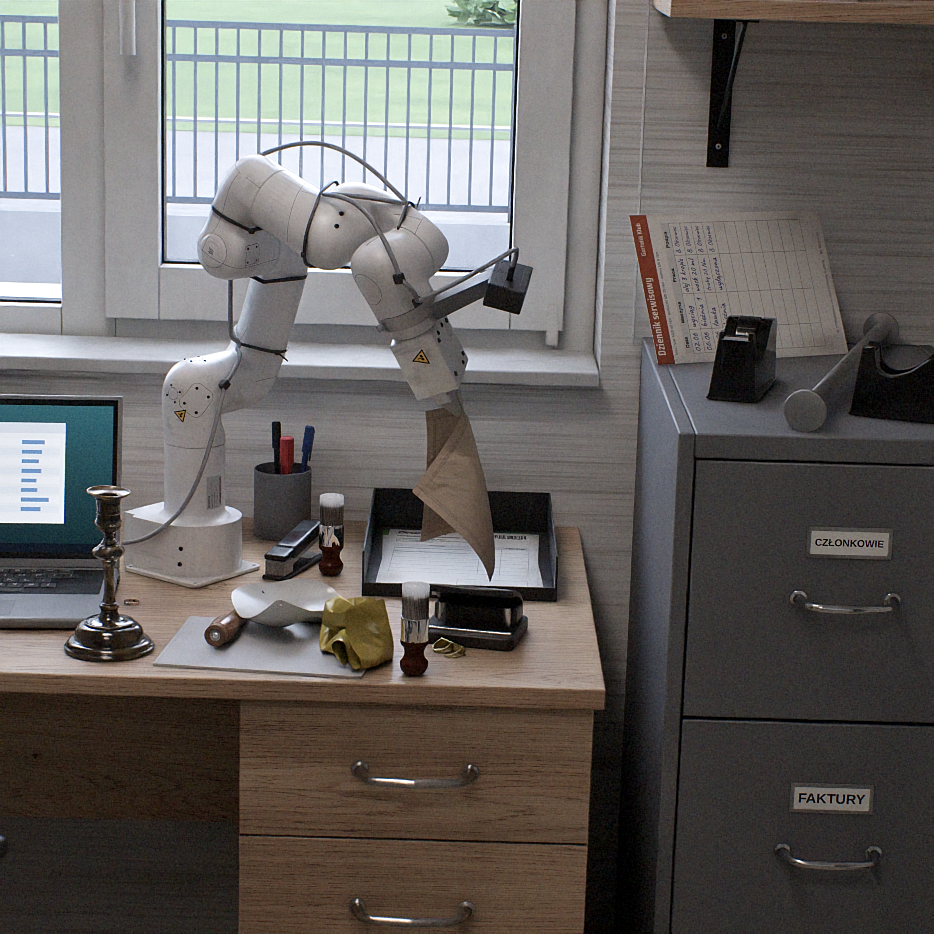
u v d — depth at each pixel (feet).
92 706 10.659
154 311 11.236
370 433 10.900
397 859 8.928
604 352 10.806
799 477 8.841
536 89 10.981
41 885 11.436
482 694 8.703
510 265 9.057
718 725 9.073
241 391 9.959
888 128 10.560
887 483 8.845
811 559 8.916
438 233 9.228
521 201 11.104
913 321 10.766
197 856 11.397
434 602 9.725
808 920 9.262
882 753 9.097
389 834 8.904
